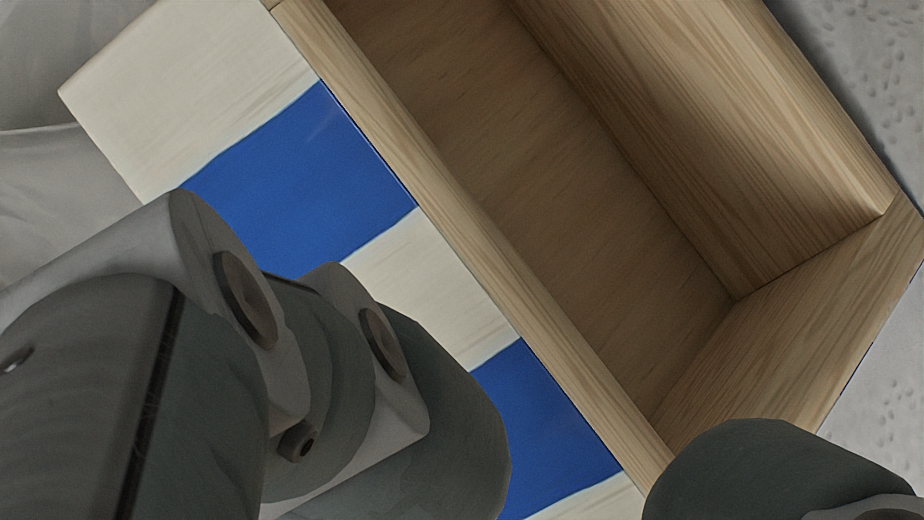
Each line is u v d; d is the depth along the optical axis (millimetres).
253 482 110
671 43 281
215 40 222
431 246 220
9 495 95
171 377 109
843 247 277
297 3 221
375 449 150
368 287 226
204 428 107
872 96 286
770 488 165
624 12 282
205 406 109
